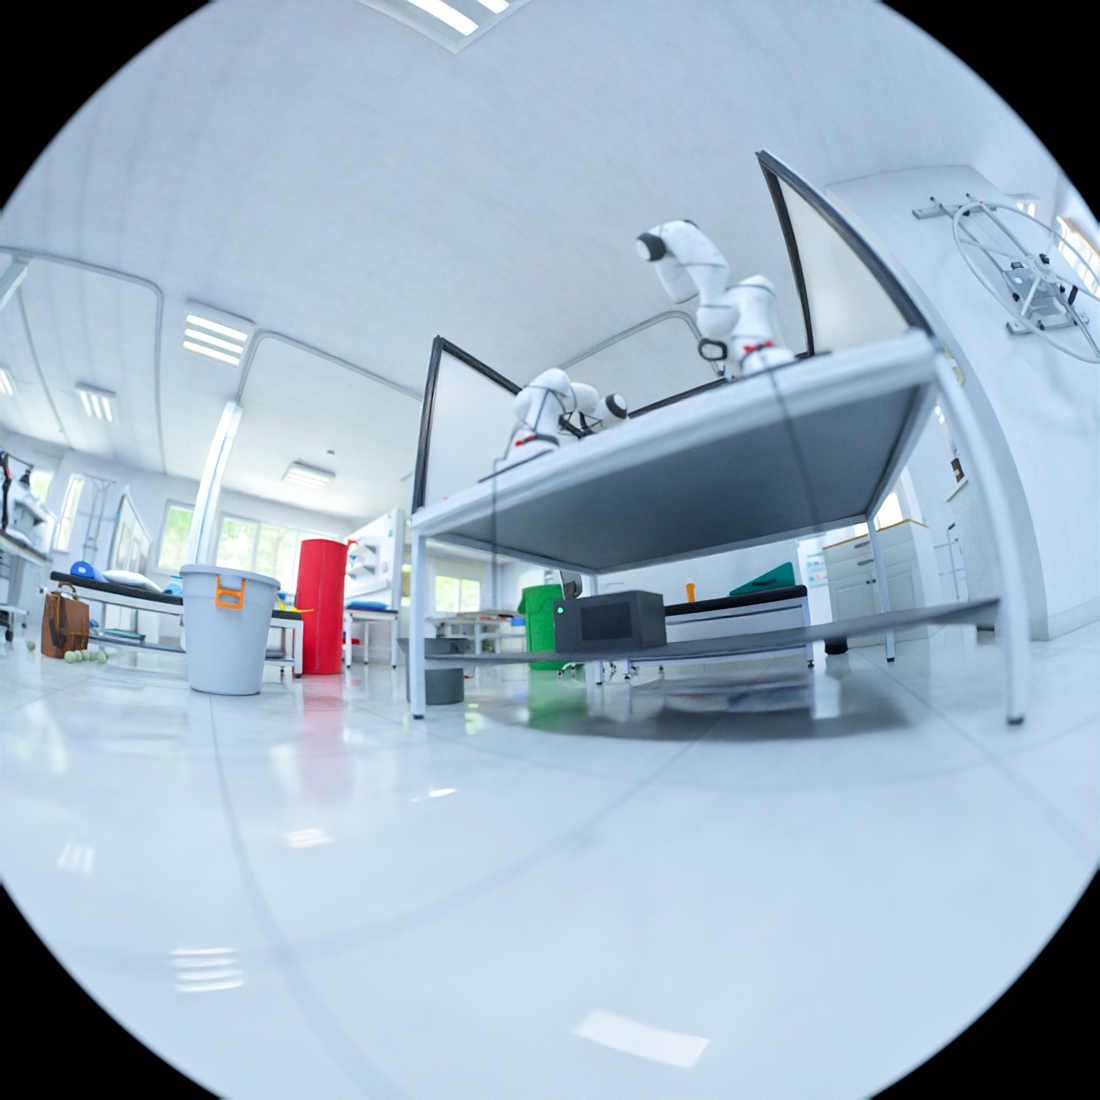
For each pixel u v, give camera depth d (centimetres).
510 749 83.5
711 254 74.4
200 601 111.8
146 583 144.5
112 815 15.9
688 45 49.1
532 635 371.1
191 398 245.8
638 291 213.9
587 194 144.1
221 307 167.8
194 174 67.6
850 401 60.6
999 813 11.3
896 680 83.8
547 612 366.0
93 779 19.4
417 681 119.9
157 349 172.2
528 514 128.1
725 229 156.2
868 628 48.6
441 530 128.6
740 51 44.1
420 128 96.7
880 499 106.7
